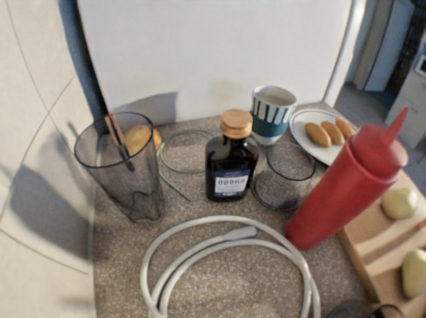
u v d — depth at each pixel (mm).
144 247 219
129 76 311
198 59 326
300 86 433
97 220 242
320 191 156
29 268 95
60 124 207
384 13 1699
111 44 261
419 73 1307
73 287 142
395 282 137
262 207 263
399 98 1679
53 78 193
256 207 263
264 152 343
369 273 157
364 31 2115
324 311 151
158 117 392
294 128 373
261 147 352
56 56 198
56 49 197
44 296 96
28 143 137
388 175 96
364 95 2627
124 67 297
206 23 281
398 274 143
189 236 233
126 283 184
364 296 151
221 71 356
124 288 179
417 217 196
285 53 358
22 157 126
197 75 349
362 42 2269
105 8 218
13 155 113
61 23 216
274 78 398
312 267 195
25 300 74
